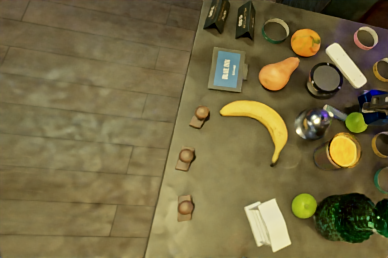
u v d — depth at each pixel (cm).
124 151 159.0
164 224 77.7
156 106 169.8
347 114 102.6
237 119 90.8
